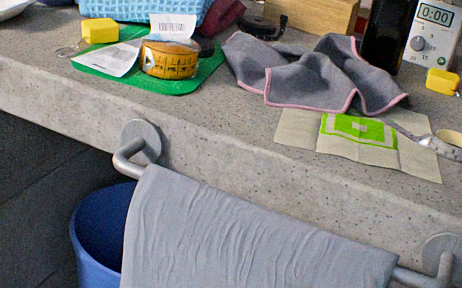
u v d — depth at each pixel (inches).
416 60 31.38
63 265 40.02
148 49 23.13
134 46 26.00
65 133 23.01
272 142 20.45
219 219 18.17
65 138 35.29
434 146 21.89
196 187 18.63
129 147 20.46
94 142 22.56
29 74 22.68
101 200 39.66
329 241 17.35
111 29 25.55
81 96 22.03
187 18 26.66
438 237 18.10
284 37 31.44
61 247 38.80
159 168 19.13
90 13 28.39
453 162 21.57
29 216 34.14
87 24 25.64
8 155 30.65
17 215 32.97
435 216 18.23
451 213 18.27
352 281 17.03
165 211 18.63
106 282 33.38
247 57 26.09
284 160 19.68
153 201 18.75
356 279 16.99
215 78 24.68
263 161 19.94
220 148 20.43
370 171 19.82
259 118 21.98
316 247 17.36
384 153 20.93
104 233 40.90
